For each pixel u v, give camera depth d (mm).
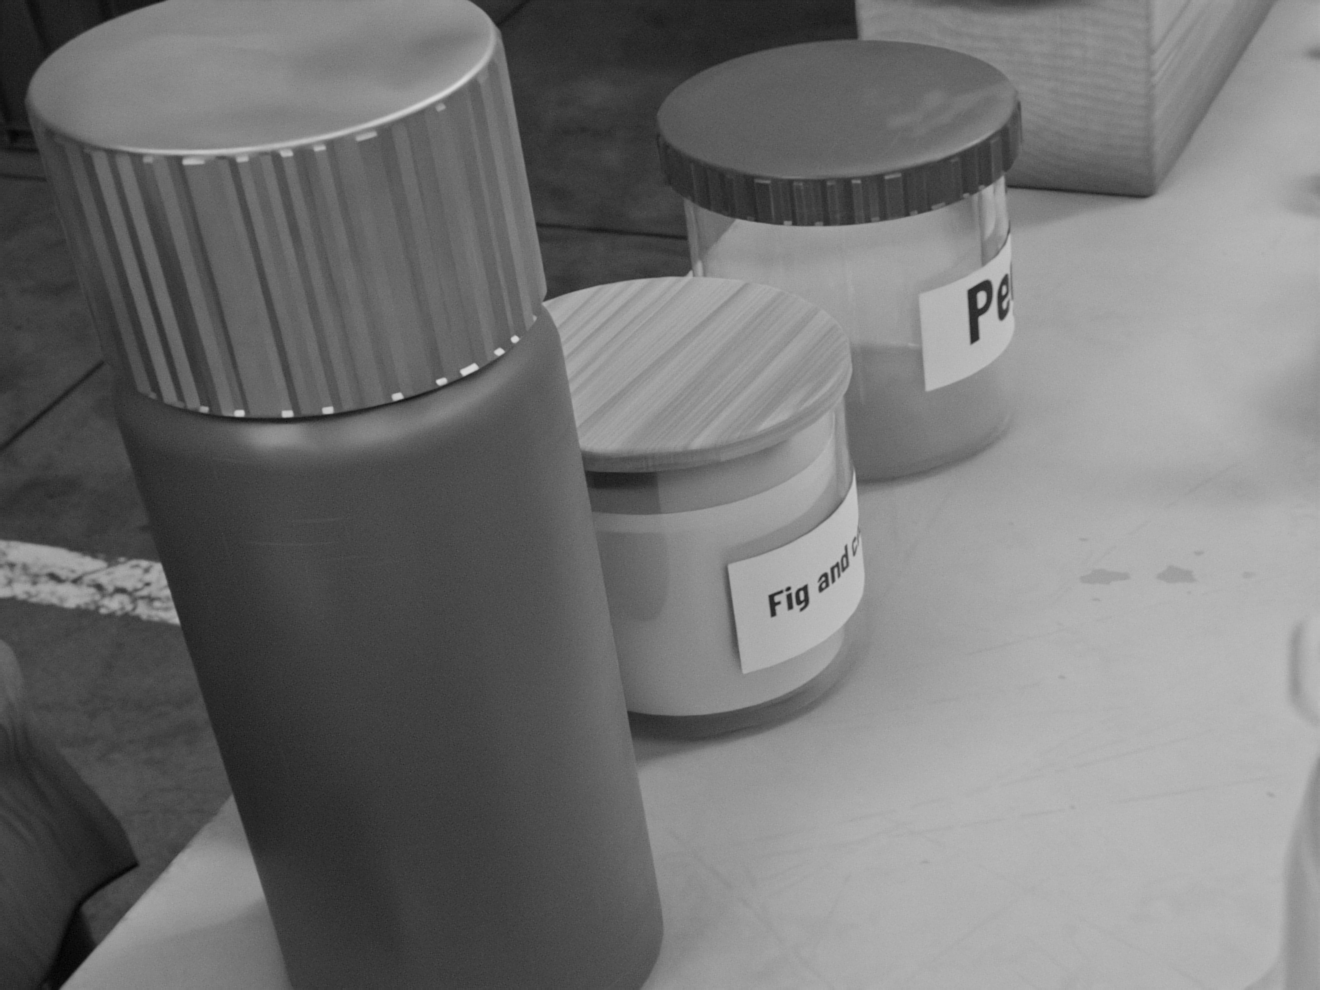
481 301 445
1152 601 664
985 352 709
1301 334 768
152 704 2014
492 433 458
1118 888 577
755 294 631
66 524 2244
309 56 439
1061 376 760
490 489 463
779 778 619
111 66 444
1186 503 700
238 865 611
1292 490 700
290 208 418
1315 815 186
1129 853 586
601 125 2819
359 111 419
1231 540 684
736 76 711
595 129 2812
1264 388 745
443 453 453
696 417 586
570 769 510
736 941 574
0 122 2903
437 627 474
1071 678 641
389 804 498
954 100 686
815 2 3047
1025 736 624
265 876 536
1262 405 737
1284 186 846
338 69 434
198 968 583
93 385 2443
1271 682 632
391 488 453
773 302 627
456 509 461
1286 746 612
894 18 837
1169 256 814
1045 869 584
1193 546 683
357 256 427
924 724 631
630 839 539
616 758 525
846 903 581
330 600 467
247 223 420
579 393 600
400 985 531
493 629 480
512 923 522
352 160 417
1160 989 550
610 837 530
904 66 707
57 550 2210
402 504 456
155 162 415
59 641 2097
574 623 496
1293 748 611
